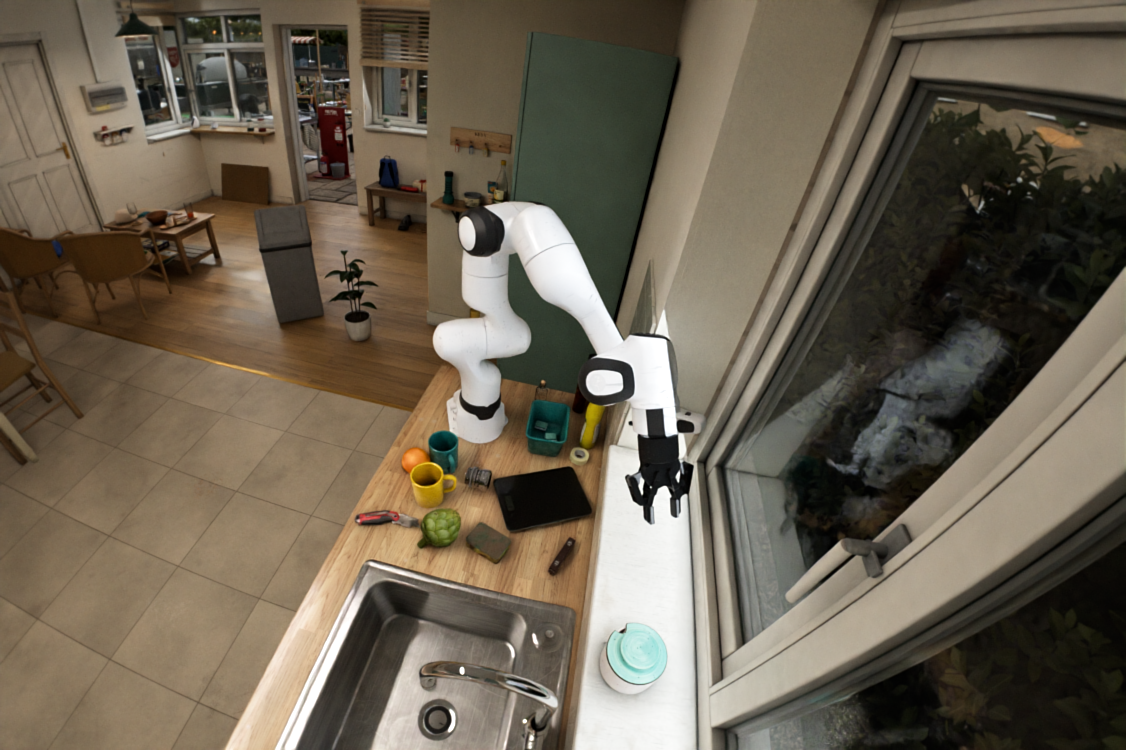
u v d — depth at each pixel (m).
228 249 3.861
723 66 0.676
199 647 1.388
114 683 1.200
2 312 1.624
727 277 0.780
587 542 1.089
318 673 0.744
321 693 0.720
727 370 0.910
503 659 0.982
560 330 2.266
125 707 1.156
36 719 1.023
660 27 1.930
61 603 1.336
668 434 0.760
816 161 0.628
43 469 1.750
